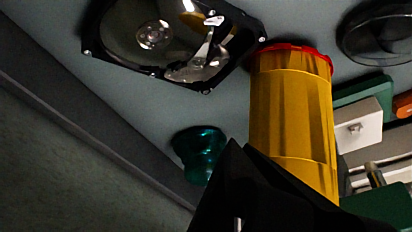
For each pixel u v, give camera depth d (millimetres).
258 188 86
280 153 283
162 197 504
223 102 441
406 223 357
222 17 298
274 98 318
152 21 288
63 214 293
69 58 339
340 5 335
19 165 264
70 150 334
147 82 387
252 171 121
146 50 315
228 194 98
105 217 351
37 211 266
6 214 237
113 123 405
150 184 469
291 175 141
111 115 407
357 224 100
